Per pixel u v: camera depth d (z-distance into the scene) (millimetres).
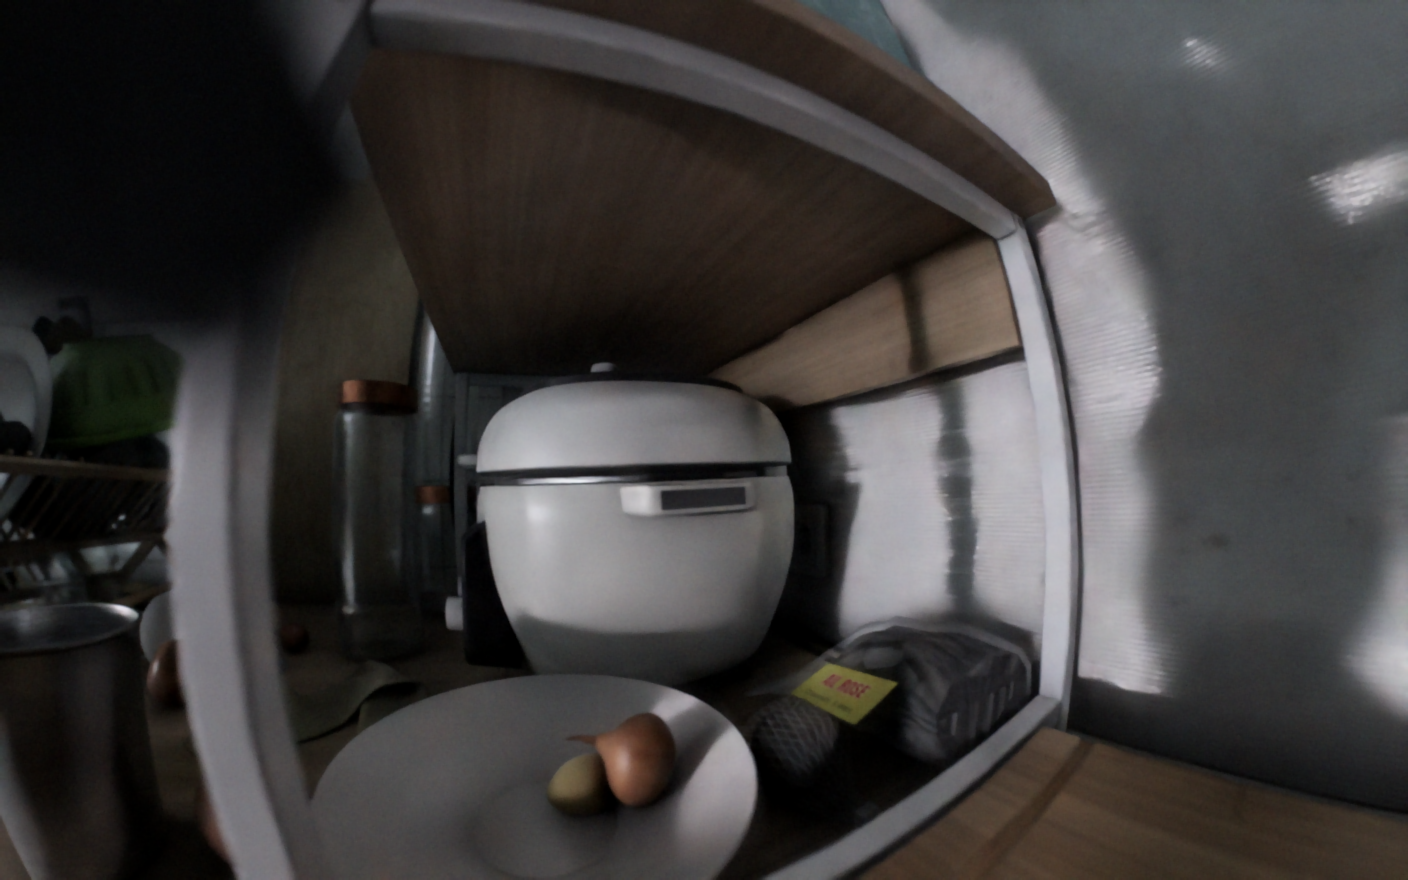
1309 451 86
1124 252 168
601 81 133
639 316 380
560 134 160
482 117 143
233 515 59
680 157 180
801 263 287
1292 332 91
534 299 329
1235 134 96
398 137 144
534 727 236
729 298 347
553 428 279
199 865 85
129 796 77
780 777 185
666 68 116
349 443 585
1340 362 71
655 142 170
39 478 215
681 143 171
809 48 118
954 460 292
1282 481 97
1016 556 239
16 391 180
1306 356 86
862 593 377
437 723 211
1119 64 140
